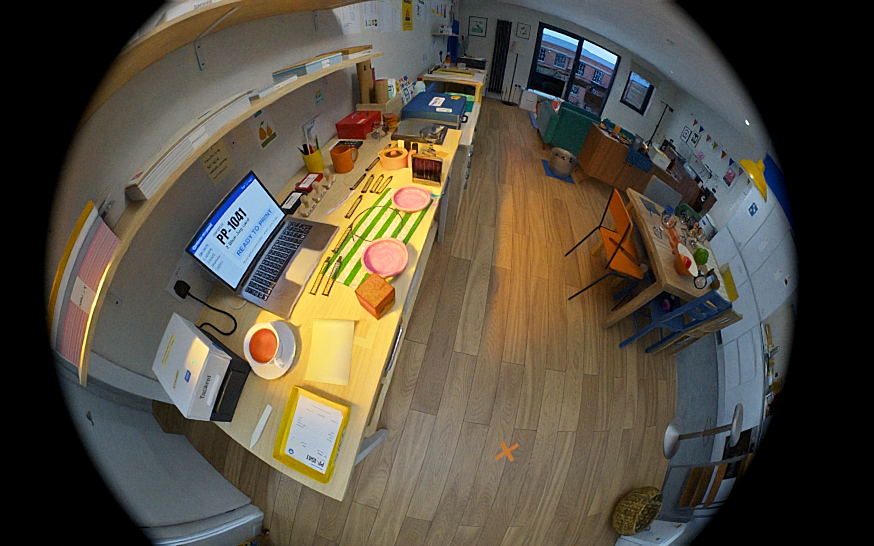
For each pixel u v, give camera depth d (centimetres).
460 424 115.4
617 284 161.7
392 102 110.8
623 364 126.0
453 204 158.0
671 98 175.5
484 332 143.9
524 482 93.3
